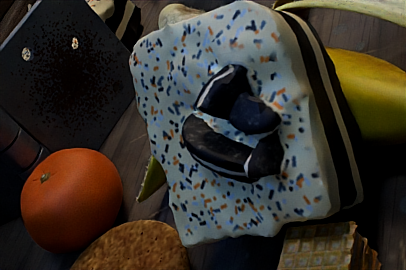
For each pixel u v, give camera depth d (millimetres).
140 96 255
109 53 371
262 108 207
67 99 354
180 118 242
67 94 354
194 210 244
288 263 218
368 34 307
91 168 307
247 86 212
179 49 233
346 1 264
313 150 203
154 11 442
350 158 220
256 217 223
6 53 327
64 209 297
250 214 225
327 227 219
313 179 203
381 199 244
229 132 223
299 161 206
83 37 358
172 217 301
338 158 213
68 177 302
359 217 244
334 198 205
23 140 331
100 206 302
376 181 250
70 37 352
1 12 534
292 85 205
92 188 302
